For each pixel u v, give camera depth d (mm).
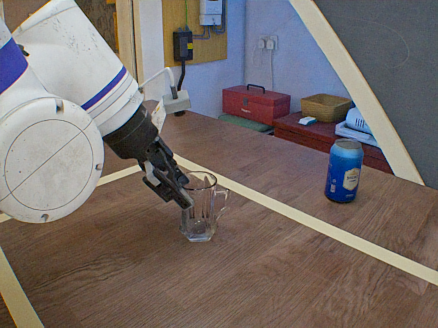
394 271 487
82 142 250
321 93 1844
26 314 399
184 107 457
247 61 2240
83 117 246
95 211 641
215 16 1885
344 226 602
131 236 573
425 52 760
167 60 1807
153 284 470
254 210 653
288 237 575
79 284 461
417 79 796
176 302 440
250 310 429
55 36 347
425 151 833
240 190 724
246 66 2260
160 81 1766
